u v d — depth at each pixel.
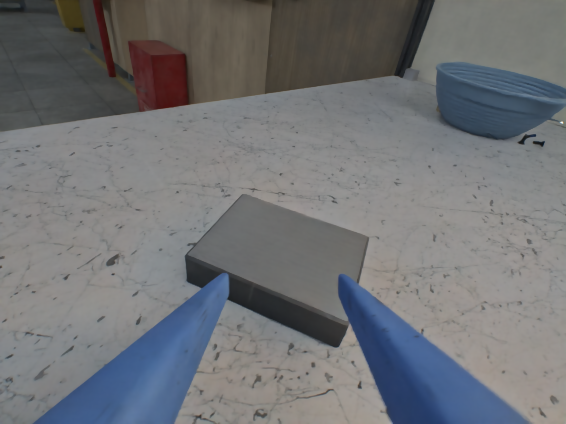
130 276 0.228
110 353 0.182
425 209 0.345
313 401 0.174
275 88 1.427
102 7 2.817
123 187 0.314
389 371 0.087
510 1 0.671
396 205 0.345
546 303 0.253
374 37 0.983
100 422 0.060
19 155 0.339
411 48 0.825
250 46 1.469
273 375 0.183
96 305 0.206
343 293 0.154
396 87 0.779
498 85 0.640
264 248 0.225
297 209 0.318
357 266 0.221
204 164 0.369
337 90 0.695
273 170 0.376
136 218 0.279
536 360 0.211
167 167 0.354
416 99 0.710
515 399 0.188
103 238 0.255
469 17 0.736
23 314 0.195
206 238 0.227
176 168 0.355
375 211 0.331
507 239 0.318
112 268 0.232
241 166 0.375
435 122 0.593
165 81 1.993
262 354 0.192
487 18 0.711
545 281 0.274
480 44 0.736
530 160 0.495
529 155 0.511
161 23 2.123
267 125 0.487
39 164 0.330
